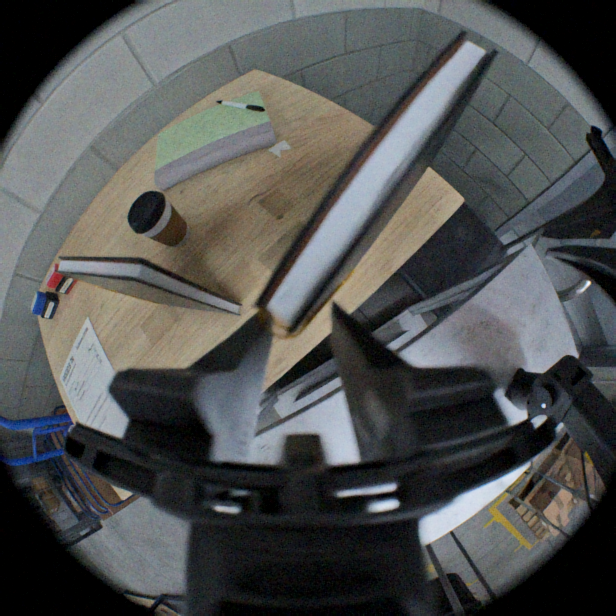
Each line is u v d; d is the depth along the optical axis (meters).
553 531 0.559
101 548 0.972
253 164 0.389
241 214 0.374
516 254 0.350
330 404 0.320
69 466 0.632
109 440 0.054
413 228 0.351
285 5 0.283
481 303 0.324
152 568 0.964
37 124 0.141
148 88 0.317
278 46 0.420
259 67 0.462
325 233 0.075
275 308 0.084
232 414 0.070
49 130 0.184
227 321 0.349
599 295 0.746
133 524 1.076
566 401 0.161
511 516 0.904
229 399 0.068
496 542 0.859
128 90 0.282
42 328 0.386
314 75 0.596
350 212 0.072
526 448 0.051
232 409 0.070
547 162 0.591
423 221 0.352
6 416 0.354
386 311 1.226
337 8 0.341
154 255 0.377
